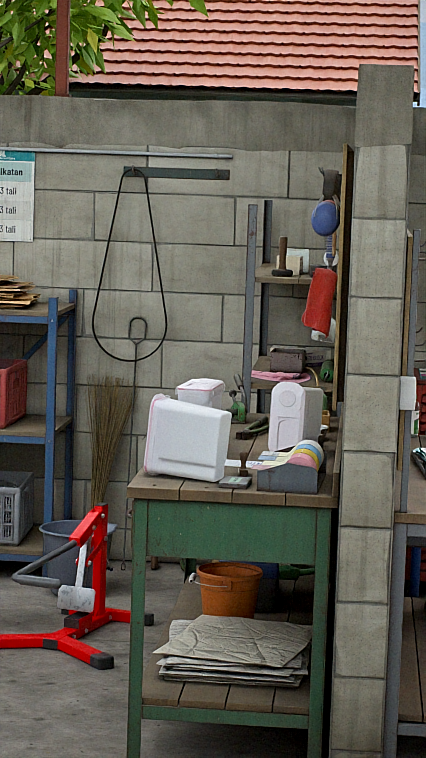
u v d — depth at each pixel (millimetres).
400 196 4670
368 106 4649
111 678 5964
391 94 4640
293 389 5464
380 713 4841
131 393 7616
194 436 5002
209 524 4917
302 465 4879
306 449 5030
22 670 6022
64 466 7710
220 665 5145
